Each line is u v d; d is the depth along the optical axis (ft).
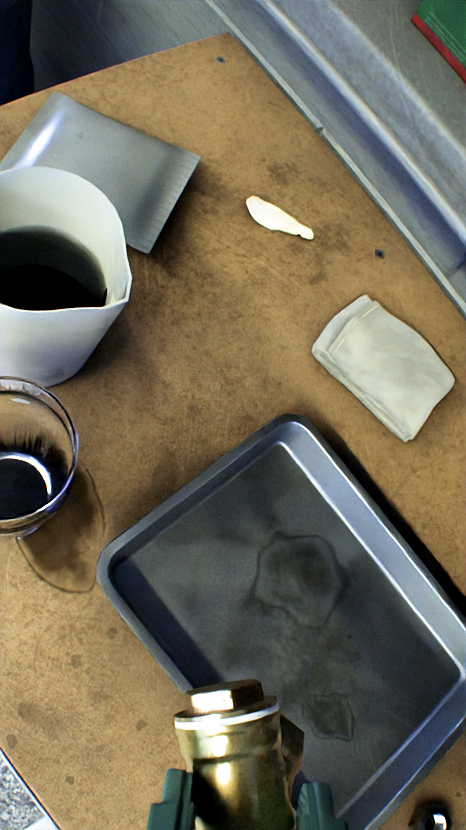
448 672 1.902
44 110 2.014
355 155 2.379
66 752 1.562
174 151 2.082
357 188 2.387
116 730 1.613
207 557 1.804
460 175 0.719
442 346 2.273
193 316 2.029
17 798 3.908
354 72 0.752
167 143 2.101
